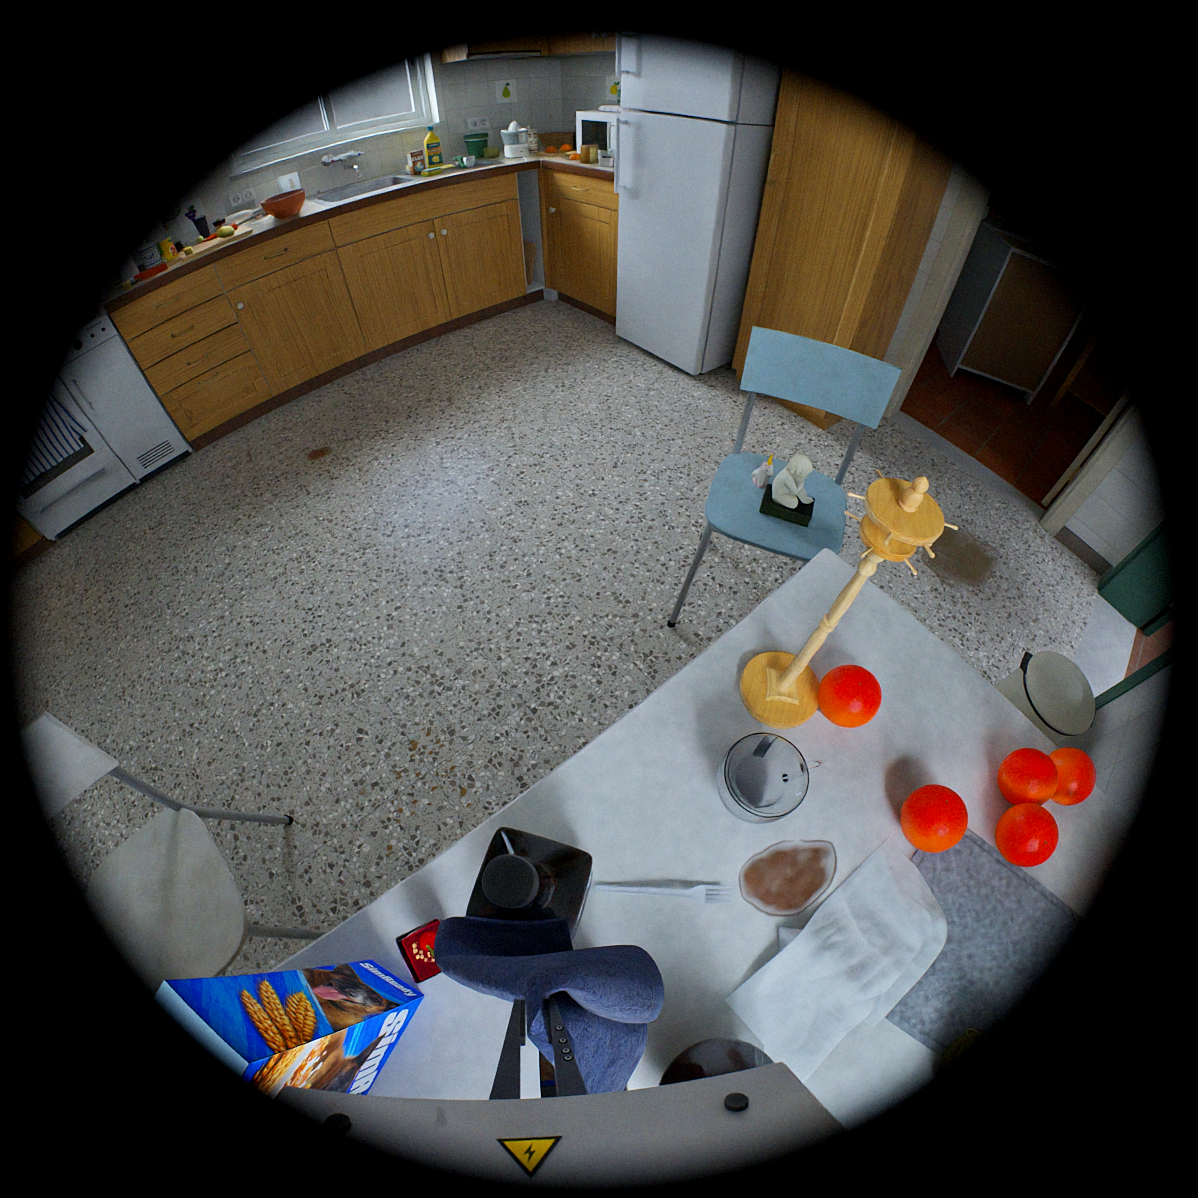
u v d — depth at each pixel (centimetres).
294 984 29.2
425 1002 42.8
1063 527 176.3
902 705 61.0
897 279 163.0
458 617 159.6
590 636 155.5
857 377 107.0
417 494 192.2
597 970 20.6
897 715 60.3
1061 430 234.7
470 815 124.9
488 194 218.8
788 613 69.4
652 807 54.8
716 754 58.2
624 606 161.7
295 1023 24.0
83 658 149.1
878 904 47.0
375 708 141.7
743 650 66.1
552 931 32.7
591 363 247.4
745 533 118.6
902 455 209.0
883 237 138.3
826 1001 41.5
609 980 20.4
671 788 56.0
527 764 132.9
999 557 174.8
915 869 48.7
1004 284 201.2
